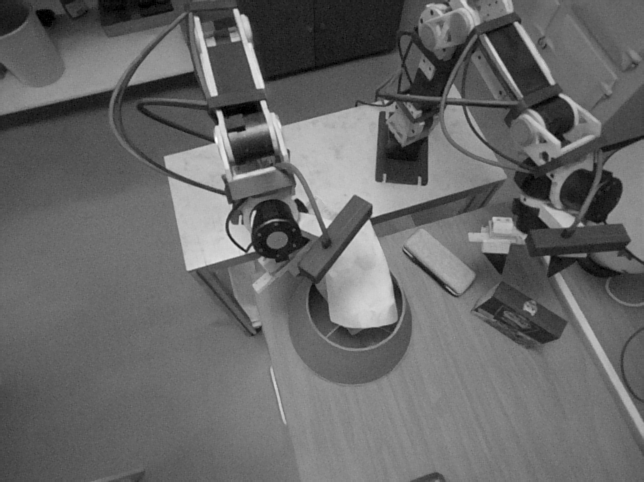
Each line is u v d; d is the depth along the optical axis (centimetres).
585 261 98.9
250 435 156.9
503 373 83.2
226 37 65.2
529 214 66.6
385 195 100.7
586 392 81.7
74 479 151.6
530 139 58.9
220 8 59.4
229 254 94.9
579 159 61.4
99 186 199.7
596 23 163.3
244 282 164.8
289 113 216.3
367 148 106.0
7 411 160.7
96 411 160.5
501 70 58.3
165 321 174.0
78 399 162.3
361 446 78.2
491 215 97.0
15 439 156.8
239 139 50.8
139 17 213.0
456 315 87.8
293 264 64.2
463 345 85.4
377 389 82.2
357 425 79.6
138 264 184.0
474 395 81.6
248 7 177.7
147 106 218.6
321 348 73.7
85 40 207.3
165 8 210.2
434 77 76.8
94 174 202.4
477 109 216.6
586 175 57.6
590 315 95.7
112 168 203.7
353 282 74.6
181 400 161.9
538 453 77.6
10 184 200.4
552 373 83.2
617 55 158.9
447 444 78.3
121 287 179.9
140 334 172.0
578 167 59.2
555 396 81.5
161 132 212.0
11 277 182.0
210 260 94.4
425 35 70.4
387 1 195.9
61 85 196.0
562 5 179.1
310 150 105.9
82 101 220.1
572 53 177.9
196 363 167.3
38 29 178.3
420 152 100.9
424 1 248.4
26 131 212.7
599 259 91.5
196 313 175.3
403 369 83.6
